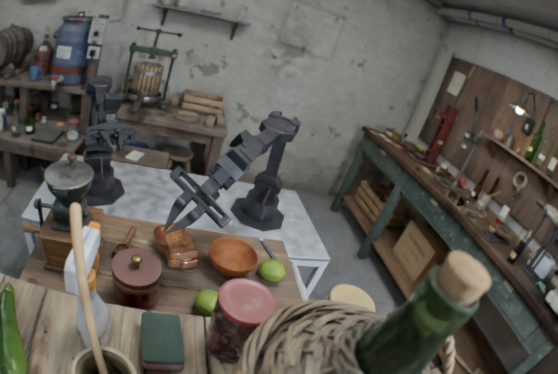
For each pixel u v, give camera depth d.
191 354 0.431
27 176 1.771
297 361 0.224
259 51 2.281
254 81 2.407
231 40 2.188
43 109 1.959
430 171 2.042
